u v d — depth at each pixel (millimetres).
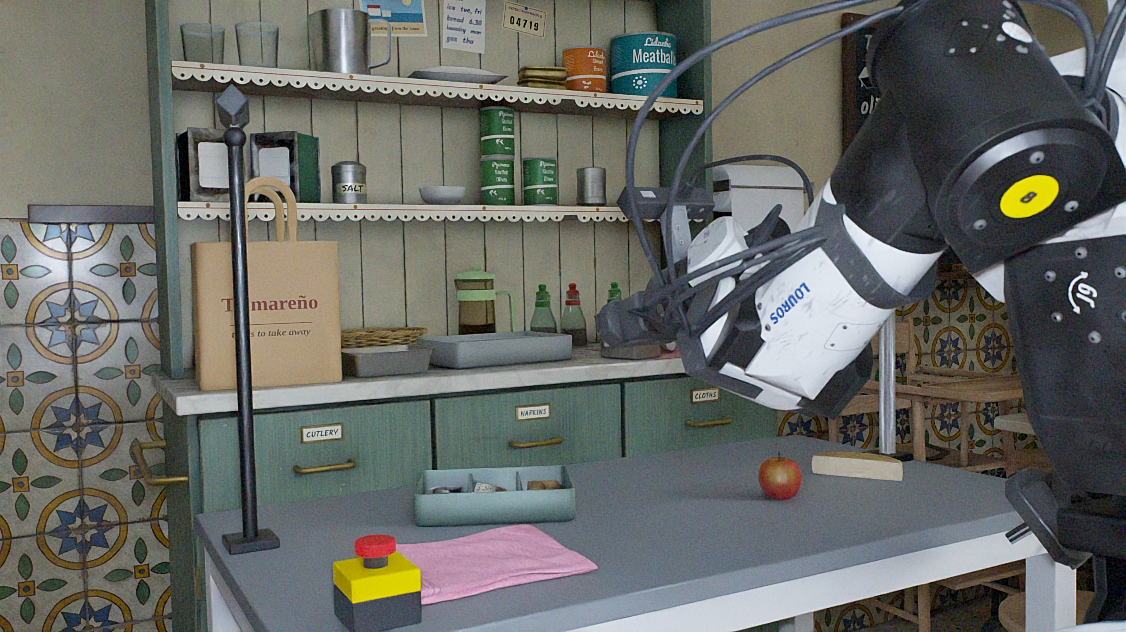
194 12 1899
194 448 1539
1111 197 535
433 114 2138
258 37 1957
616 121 2358
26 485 1817
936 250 621
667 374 1958
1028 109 496
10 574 1810
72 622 1863
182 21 1889
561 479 1436
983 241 545
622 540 1198
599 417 1862
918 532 1209
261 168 1865
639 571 1076
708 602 1066
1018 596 1816
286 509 1388
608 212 2140
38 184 1806
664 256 2422
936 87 543
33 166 1802
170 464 1811
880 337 1636
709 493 1432
